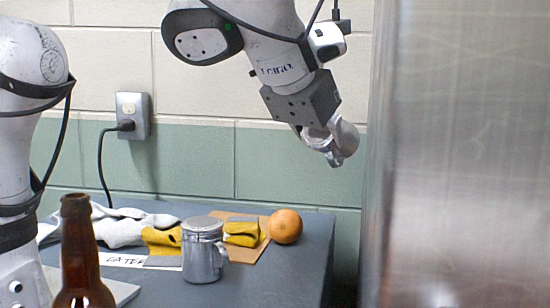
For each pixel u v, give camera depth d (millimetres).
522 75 267
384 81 346
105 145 1231
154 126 1199
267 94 718
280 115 742
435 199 290
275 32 614
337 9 744
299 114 712
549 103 268
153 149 1212
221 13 578
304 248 921
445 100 277
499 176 281
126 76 1182
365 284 484
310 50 633
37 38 536
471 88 273
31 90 535
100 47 1177
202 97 1163
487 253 292
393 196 295
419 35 272
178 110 1180
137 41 1159
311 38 659
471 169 283
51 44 550
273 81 663
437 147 283
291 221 912
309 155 1151
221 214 1081
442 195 289
